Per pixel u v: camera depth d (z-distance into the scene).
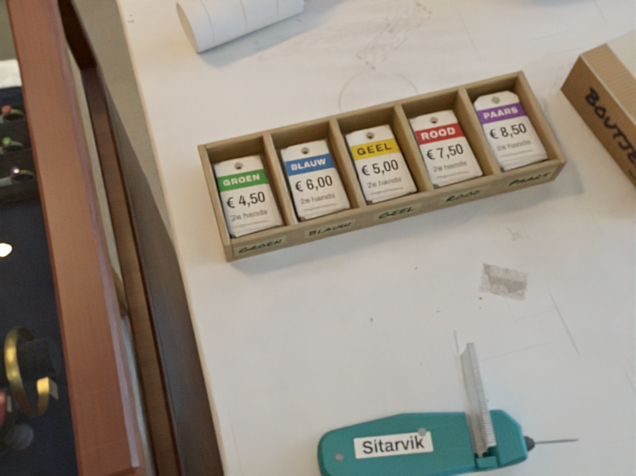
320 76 0.616
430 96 0.574
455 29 0.640
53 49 0.528
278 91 0.608
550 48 0.633
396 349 0.517
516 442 0.470
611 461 0.490
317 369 0.509
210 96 0.604
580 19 0.646
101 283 0.455
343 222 0.533
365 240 0.552
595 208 0.568
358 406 0.499
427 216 0.562
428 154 0.563
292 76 0.615
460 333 0.523
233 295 0.531
